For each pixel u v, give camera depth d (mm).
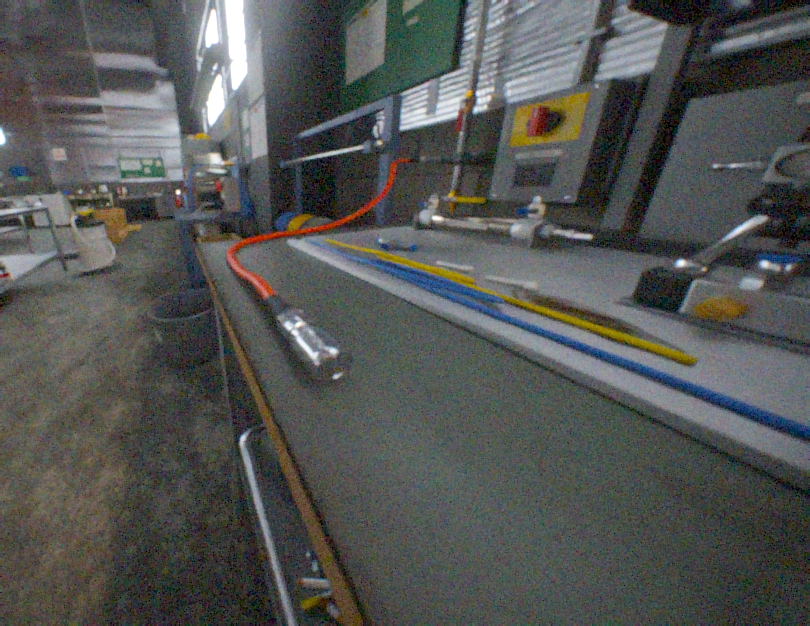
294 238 512
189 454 721
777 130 317
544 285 237
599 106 445
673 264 182
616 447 103
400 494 91
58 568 513
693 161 371
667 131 441
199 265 1994
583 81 505
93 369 1078
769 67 361
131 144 6077
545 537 79
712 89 400
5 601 474
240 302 243
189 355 1031
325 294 253
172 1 5508
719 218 359
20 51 5062
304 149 1371
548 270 273
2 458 730
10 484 664
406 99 891
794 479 88
